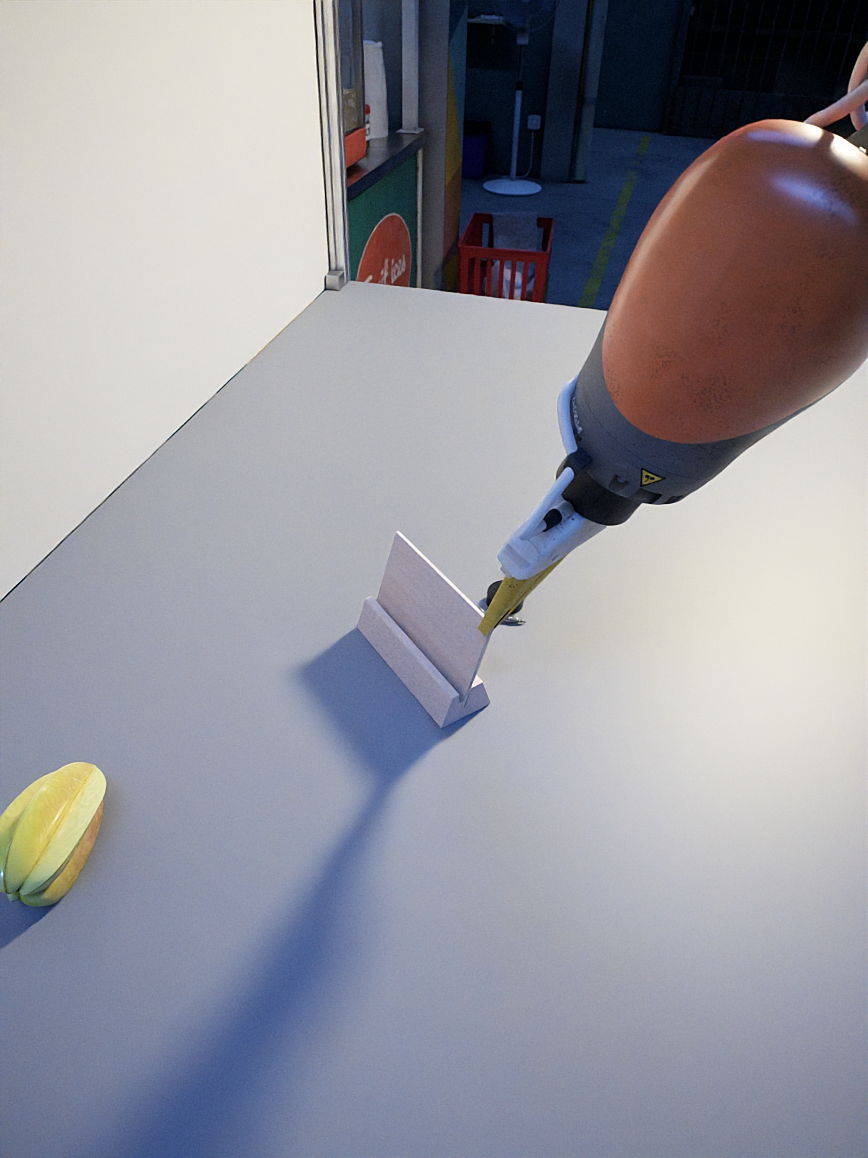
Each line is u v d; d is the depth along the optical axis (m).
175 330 1.028
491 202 5.222
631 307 0.403
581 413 0.462
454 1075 0.487
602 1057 0.497
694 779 0.660
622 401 0.430
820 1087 0.485
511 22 4.822
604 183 5.671
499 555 0.529
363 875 0.588
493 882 0.586
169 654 0.757
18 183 0.729
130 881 0.580
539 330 1.360
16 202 0.731
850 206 0.329
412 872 0.591
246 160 1.120
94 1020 0.506
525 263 2.654
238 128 1.083
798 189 0.332
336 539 0.899
